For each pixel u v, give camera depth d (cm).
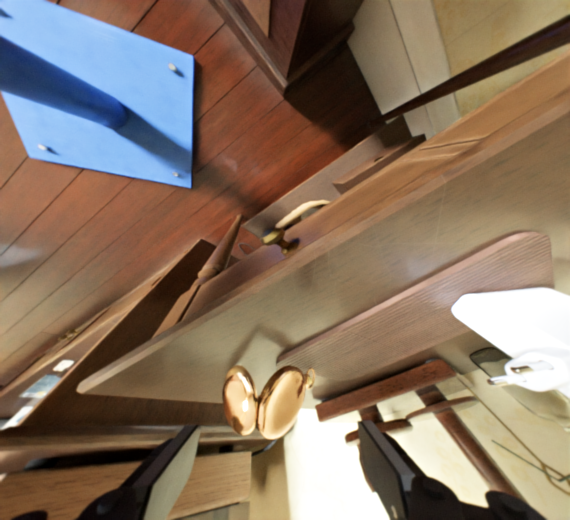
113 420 24.4
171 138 56.8
